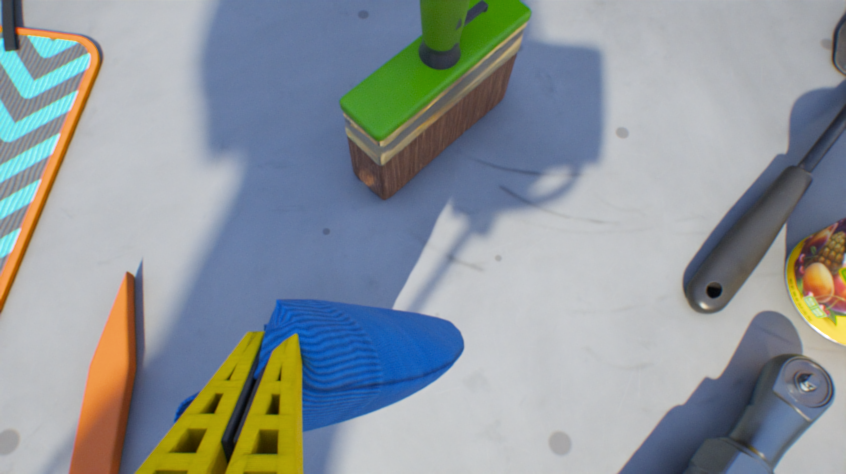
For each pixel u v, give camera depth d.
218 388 0.108
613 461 0.310
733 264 0.336
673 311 0.342
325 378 0.128
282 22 0.413
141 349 0.324
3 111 0.374
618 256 0.354
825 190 0.375
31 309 0.331
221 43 0.405
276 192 0.363
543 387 0.323
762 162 0.382
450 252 0.351
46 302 0.333
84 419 0.298
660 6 0.429
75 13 0.411
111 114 0.381
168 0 0.418
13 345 0.323
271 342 0.118
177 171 0.366
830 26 0.427
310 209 0.359
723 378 0.328
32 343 0.324
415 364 0.150
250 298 0.337
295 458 0.094
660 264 0.353
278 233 0.353
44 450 0.303
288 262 0.346
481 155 0.377
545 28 0.418
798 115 0.396
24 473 0.299
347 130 0.314
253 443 0.096
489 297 0.342
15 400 0.312
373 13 0.419
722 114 0.395
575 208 0.365
